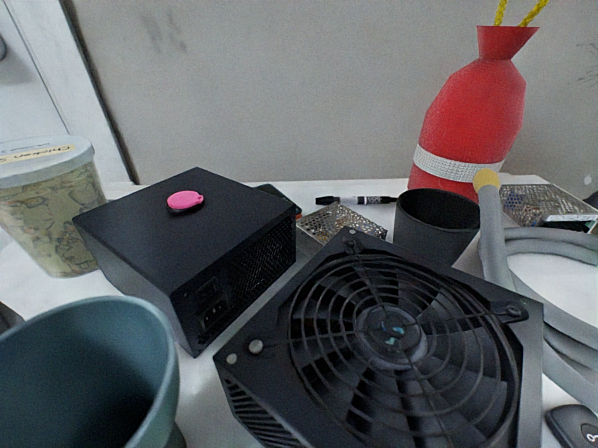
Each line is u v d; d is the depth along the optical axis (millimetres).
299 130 566
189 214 266
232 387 161
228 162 598
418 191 320
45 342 140
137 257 216
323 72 505
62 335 144
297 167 614
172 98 516
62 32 438
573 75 533
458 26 475
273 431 151
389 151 604
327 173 627
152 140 560
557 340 240
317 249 322
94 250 267
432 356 162
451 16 466
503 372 160
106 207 276
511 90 297
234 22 454
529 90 545
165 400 108
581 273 322
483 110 305
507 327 173
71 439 146
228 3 439
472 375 153
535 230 356
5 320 220
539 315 176
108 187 498
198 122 545
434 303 193
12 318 232
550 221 381
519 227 362
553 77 533
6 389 128
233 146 577
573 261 341
